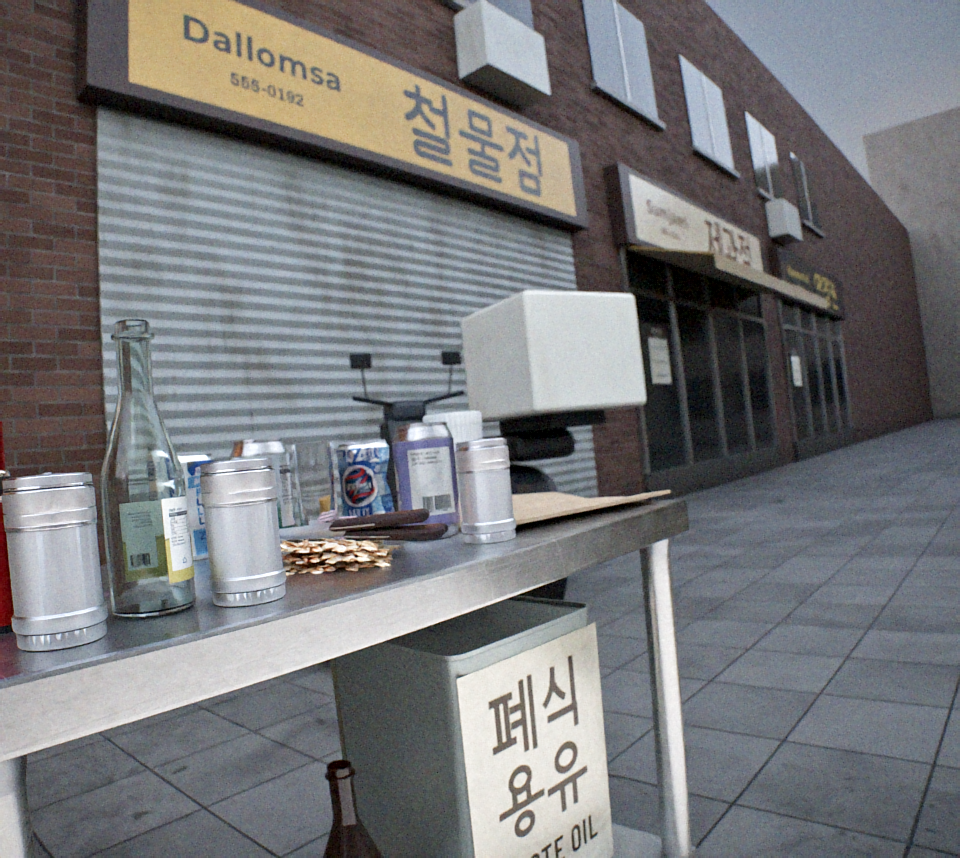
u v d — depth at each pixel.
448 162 4.678
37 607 0.356
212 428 3.365
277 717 1.886
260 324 3.636
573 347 2.297
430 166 4.538
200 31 3.330
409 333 4.446
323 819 1.297
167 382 3.214
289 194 3.841
